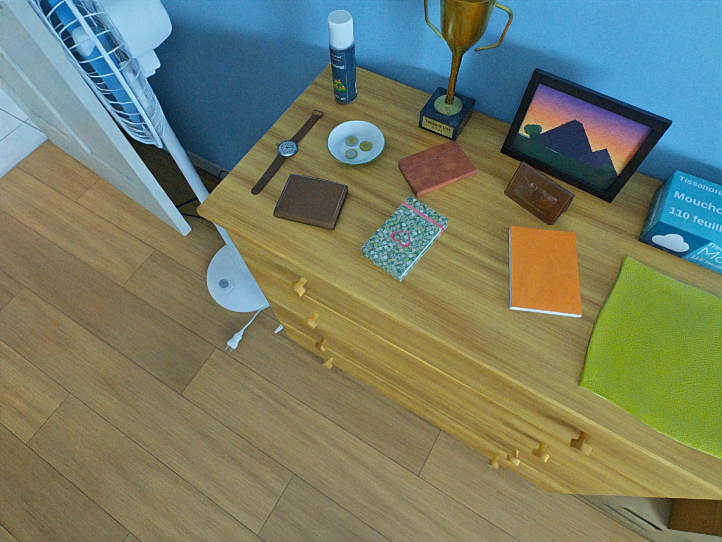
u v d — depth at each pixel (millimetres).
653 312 652
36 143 2014
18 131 2058
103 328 1583
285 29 989
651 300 660
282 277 901
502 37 650
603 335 636
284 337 1545
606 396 597
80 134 1534
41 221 1813
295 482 1330
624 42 644
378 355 998
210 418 1425
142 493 1330
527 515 1270
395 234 709
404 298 680
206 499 1317
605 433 589
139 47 792
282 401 1443
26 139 2032
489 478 1317
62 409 1455
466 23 627
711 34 581
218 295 1609
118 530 1287
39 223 1808
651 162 774
